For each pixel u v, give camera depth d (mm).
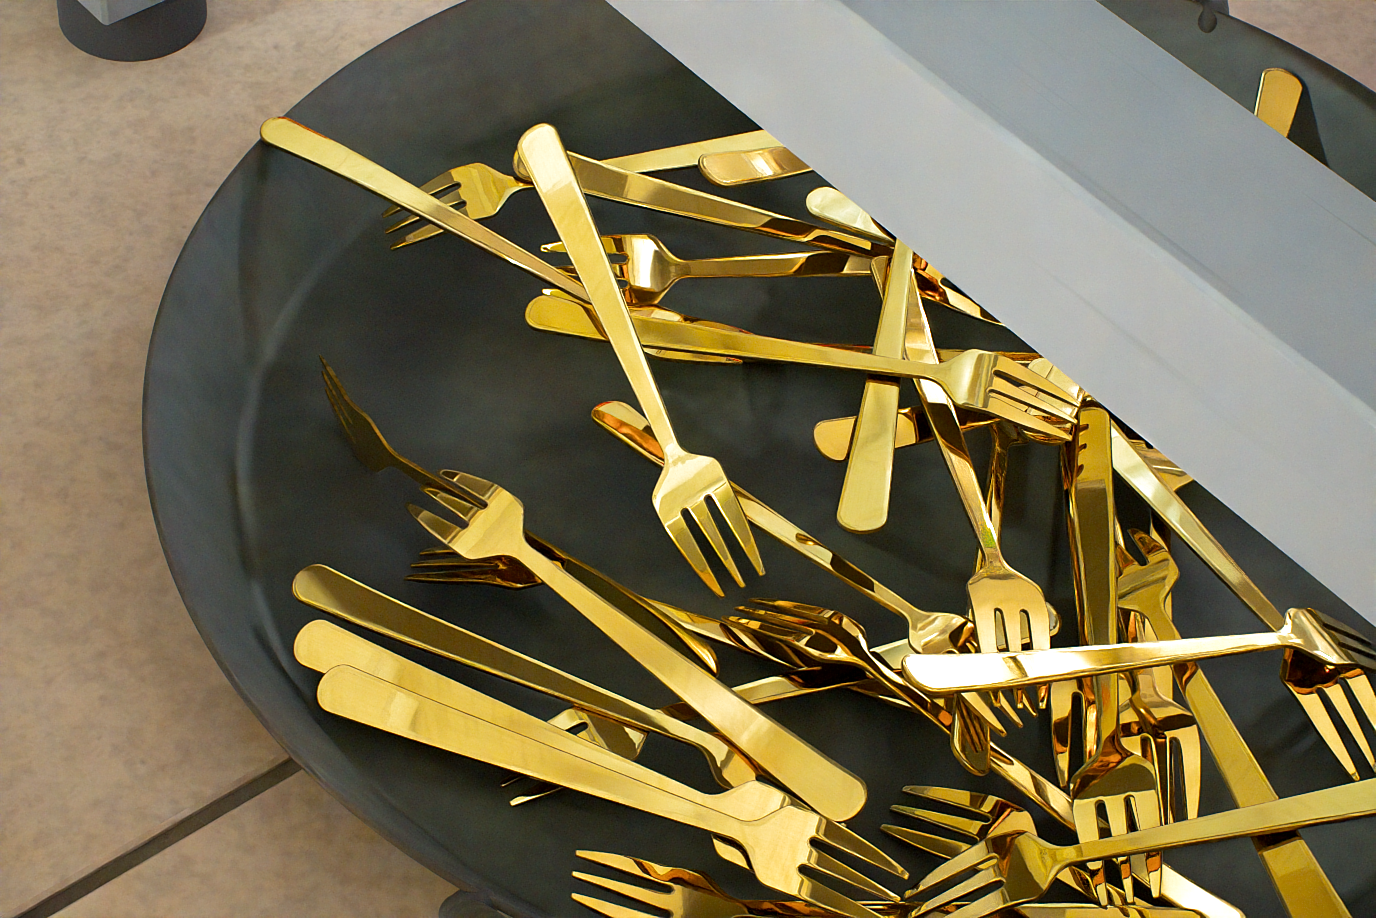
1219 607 782
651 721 728
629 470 804
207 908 705
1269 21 962
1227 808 736
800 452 812
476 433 810
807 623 753
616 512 793
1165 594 750
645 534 788
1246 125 579
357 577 772
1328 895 676
